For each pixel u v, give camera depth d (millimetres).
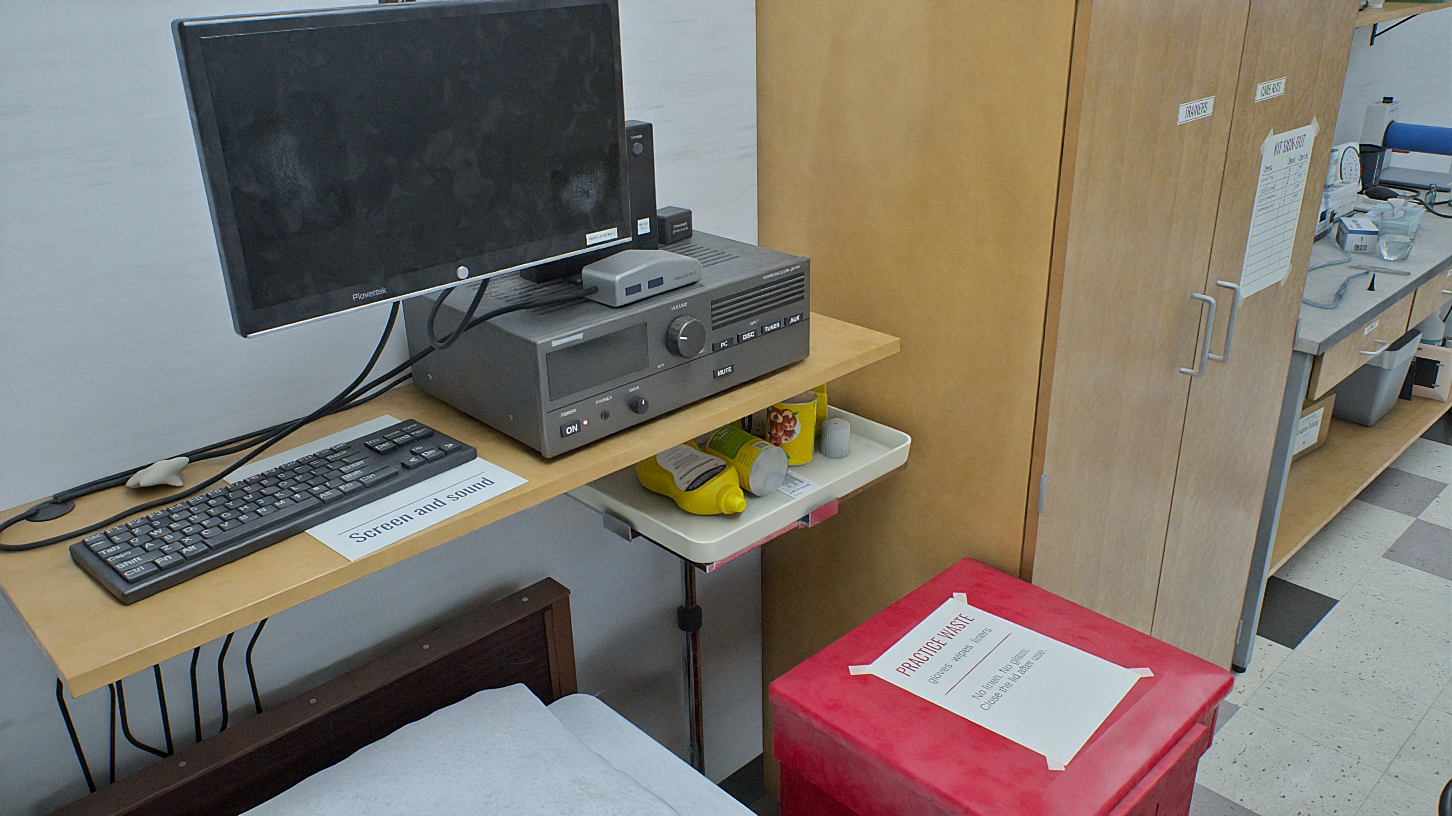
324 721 1407
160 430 1282
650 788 1435
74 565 1082
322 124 978
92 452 1237
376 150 1020
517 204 1141
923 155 1586
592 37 1148
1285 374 2217
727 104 1751
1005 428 1623
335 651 1528
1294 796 2313
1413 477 3577
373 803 1238
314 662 1510
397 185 1044
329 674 1532
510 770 1280
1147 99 1509
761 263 1451
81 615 1003
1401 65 3909
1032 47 1416
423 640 1523
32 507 1189
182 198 1229
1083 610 1577
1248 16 1654
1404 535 3252
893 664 1462
